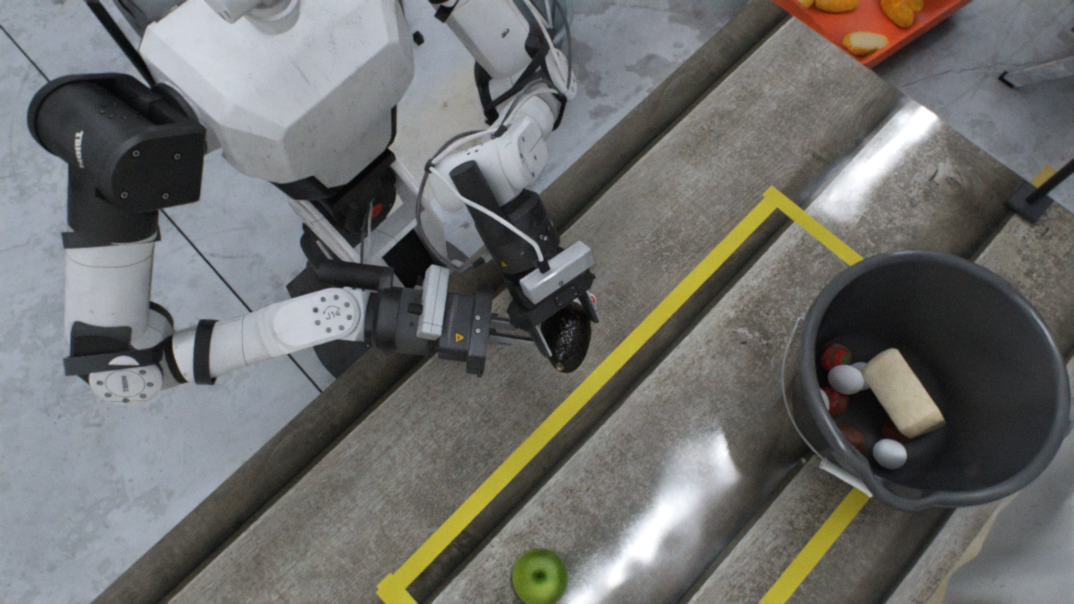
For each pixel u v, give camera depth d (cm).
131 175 79.3
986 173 138.6
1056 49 245.3
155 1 84.7
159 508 194.8
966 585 108.4
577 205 136.0
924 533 116.7
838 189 137.3
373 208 123.5
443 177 91.2
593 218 135.2
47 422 202.4
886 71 242.1
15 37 245.5
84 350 90.3
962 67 242.7
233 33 83.9
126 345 91.3
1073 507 99.8
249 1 76.0
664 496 118.5
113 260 85.9
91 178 79.7
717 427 122.3
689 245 133.4
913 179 138.1
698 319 128.6
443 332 101.1
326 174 100.1
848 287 107.2
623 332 127.8
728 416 122.9
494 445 121.2
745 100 143.8
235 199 225.6
